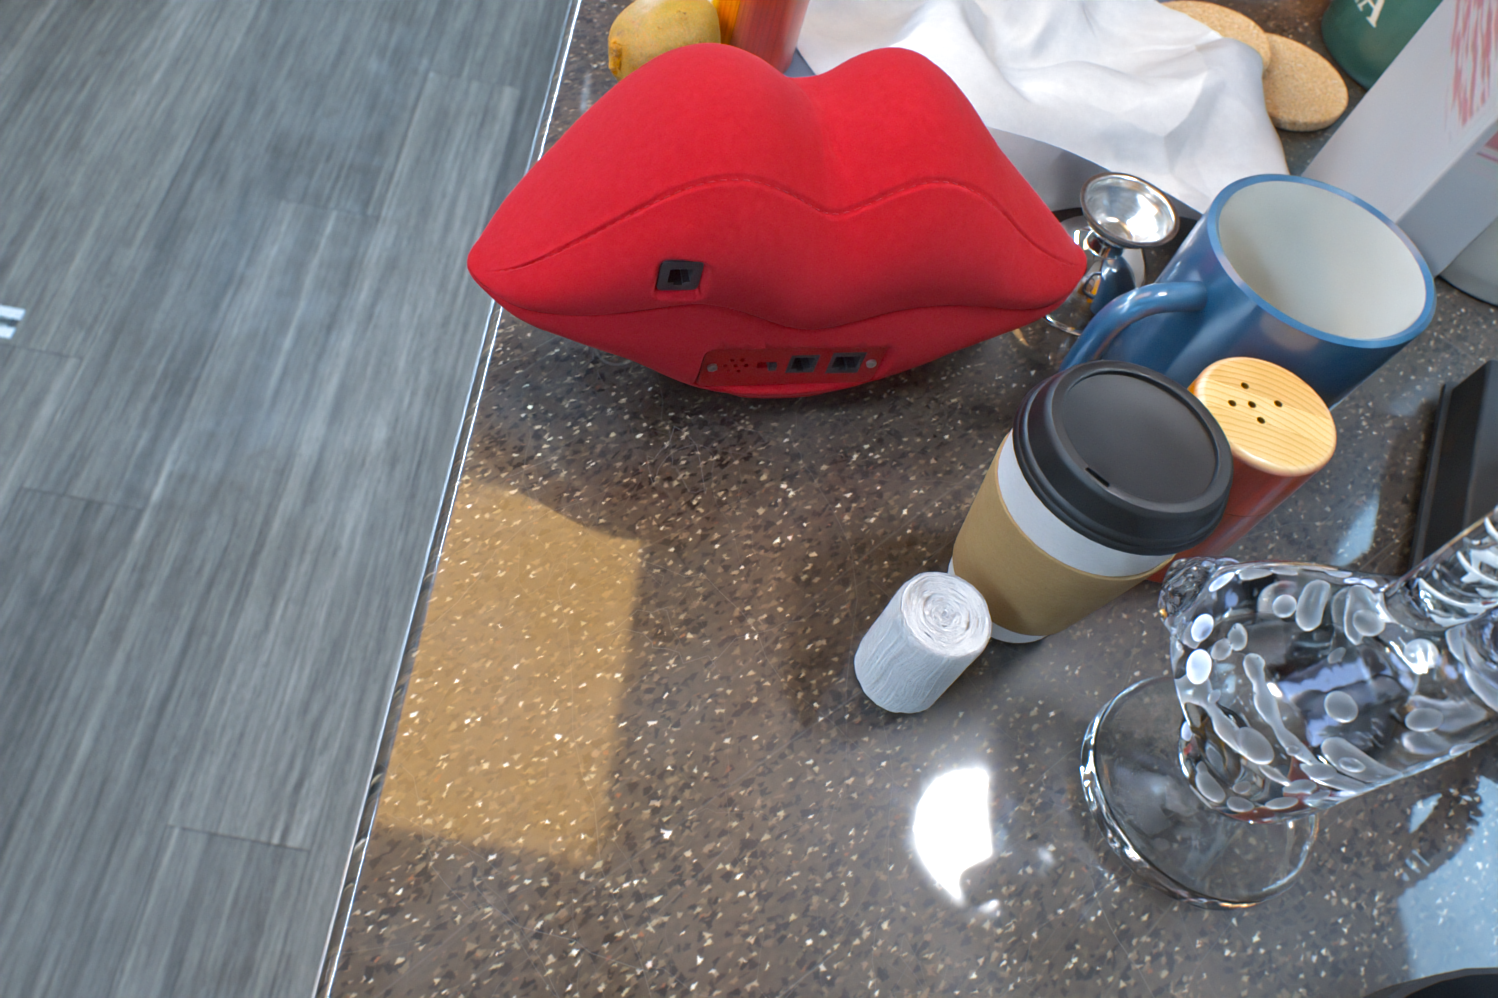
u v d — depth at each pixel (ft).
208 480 4.783
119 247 5.380
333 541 4.698
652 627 1.381
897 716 1.356
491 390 1.538
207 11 6.315
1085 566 1.198
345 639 4.481
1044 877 1.274
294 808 4.125
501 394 1.537
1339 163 1.790
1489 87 1.386
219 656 4.390
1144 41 2.058
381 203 5.705
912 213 1.298
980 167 1.321
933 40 1.787
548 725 1.303
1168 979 1.231
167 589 4.510
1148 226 1.644
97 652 4.347
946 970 1.211
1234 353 1.400
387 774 1.255
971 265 1.340
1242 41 2.057
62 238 5.372
